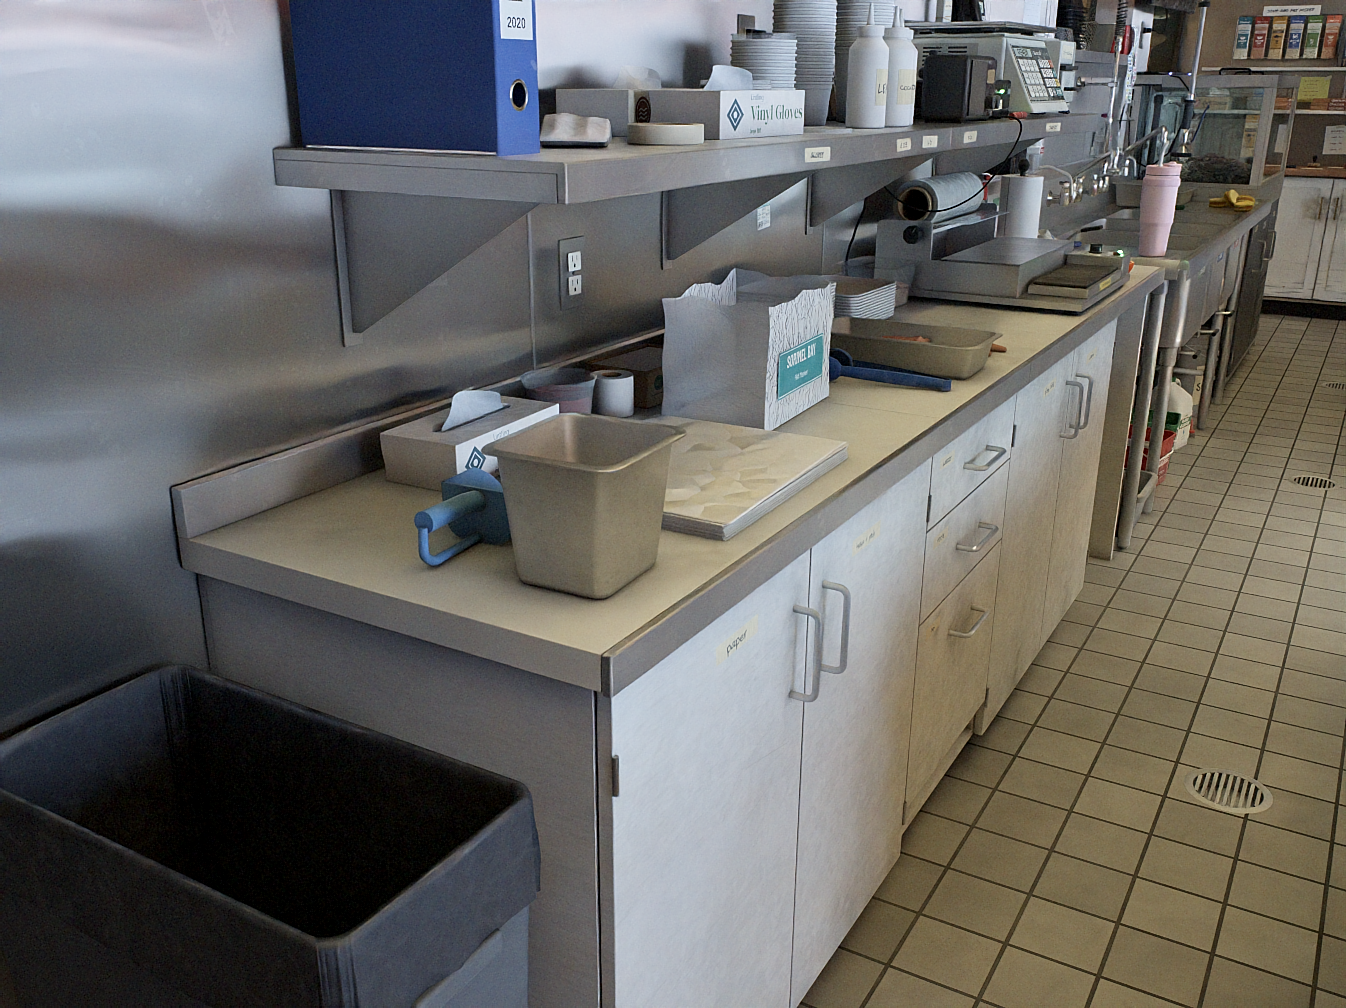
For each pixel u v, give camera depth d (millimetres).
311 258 1494
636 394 1942
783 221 2623
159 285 1315
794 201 2653
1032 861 2296
